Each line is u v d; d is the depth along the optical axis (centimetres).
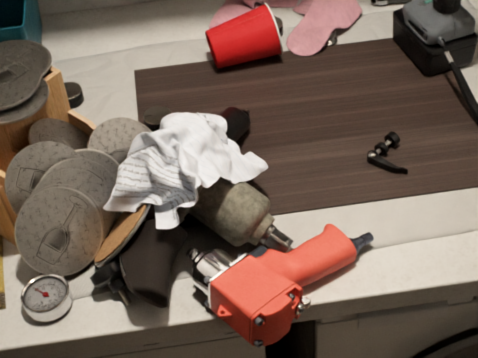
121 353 117.4
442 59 121.6
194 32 134.2
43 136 109.9
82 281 101.1
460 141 114.0
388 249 102.5
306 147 114.6
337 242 99.0
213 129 103.3
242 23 123.2
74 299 99.3
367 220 105.6
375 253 102.1
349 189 108.9
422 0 122.7
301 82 124.0
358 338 122.7
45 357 97.4
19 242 97.9
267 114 119.5
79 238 101.1
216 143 100.8
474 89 121.6
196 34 133.8
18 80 107.3
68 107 115.2
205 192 99.2
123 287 98.8
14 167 101.1
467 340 124.8
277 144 115.3
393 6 136.5
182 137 99.4
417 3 122.5
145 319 97.1
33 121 111.2
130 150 101.7
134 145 101.1
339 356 125.3
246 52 123.8
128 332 96.3
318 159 112.9
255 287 92.8
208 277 94.0
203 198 99.3
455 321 123.2
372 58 127.0
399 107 119.3
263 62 127.6
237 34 122.8
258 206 99.5
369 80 123.6
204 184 94.9
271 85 123.8
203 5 139.1
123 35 134.5
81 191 102.0
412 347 126.3
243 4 138.1
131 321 97.0
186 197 98.5
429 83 122.5
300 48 129.1
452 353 124.8
